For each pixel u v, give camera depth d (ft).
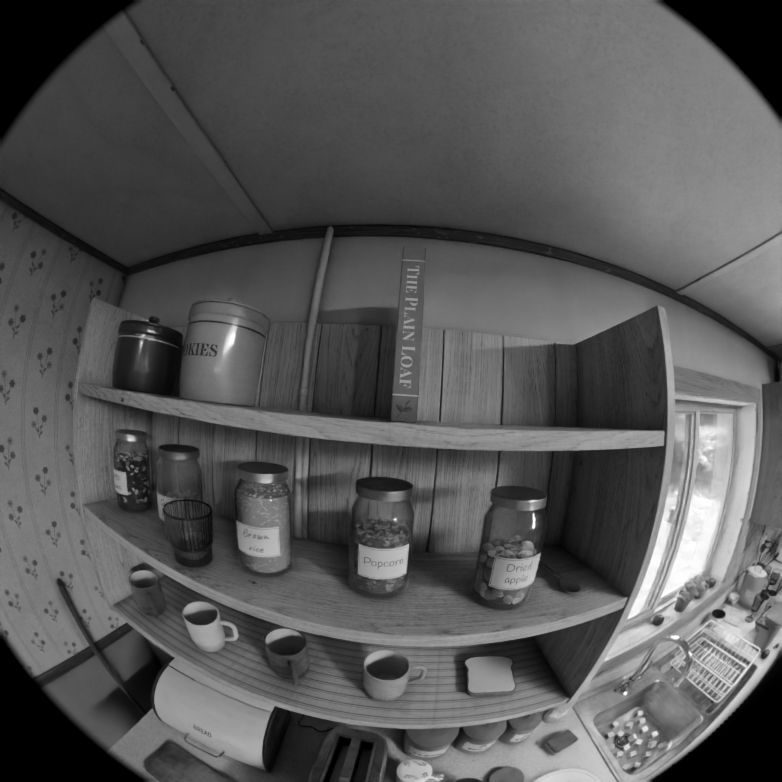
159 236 1.503
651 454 0.849
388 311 1.712
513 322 1.680
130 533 0.869
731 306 1.297
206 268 1.821
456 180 1.232
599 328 1.658
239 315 1.136
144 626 0.764
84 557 1.064
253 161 1.031
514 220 1.494
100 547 0.863
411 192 1.376
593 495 1.243
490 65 0.475
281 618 0.752
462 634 0.732
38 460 0.802
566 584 0.956
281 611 0.777
